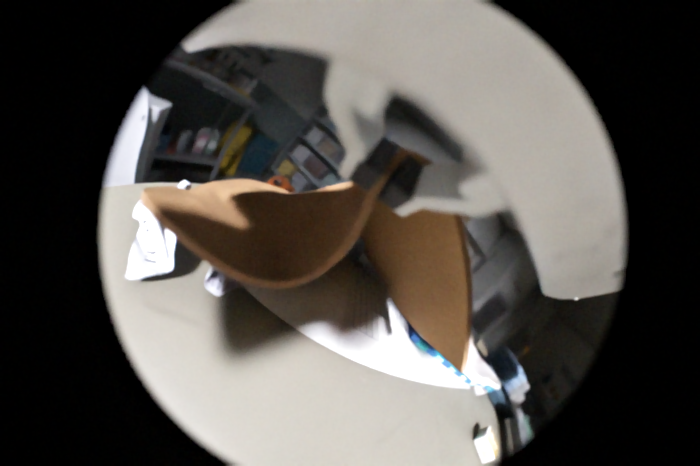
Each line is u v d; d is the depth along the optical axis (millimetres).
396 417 63
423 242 90
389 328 163
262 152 1636
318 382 63
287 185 1588
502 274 1624
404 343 158
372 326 145
